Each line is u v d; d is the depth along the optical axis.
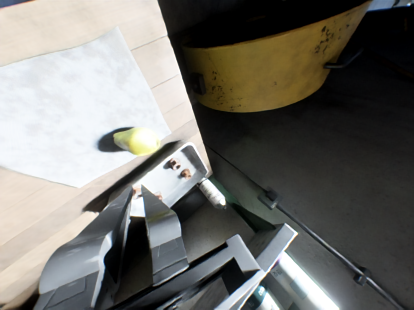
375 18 1.522
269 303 0.239
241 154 0.769
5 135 0.153
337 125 0.739
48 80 0.148
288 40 0.382
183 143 0.327
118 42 0.166
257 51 0.414
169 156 0.304
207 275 0.063
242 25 0.606
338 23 0.370
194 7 0.831
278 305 0.241
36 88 0.146
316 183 0.572
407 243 0.403
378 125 0.679
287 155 0.693
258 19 0.592
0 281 0.264
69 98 0.168
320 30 0.370
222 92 0.590
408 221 0.432
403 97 0.755
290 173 0.628
